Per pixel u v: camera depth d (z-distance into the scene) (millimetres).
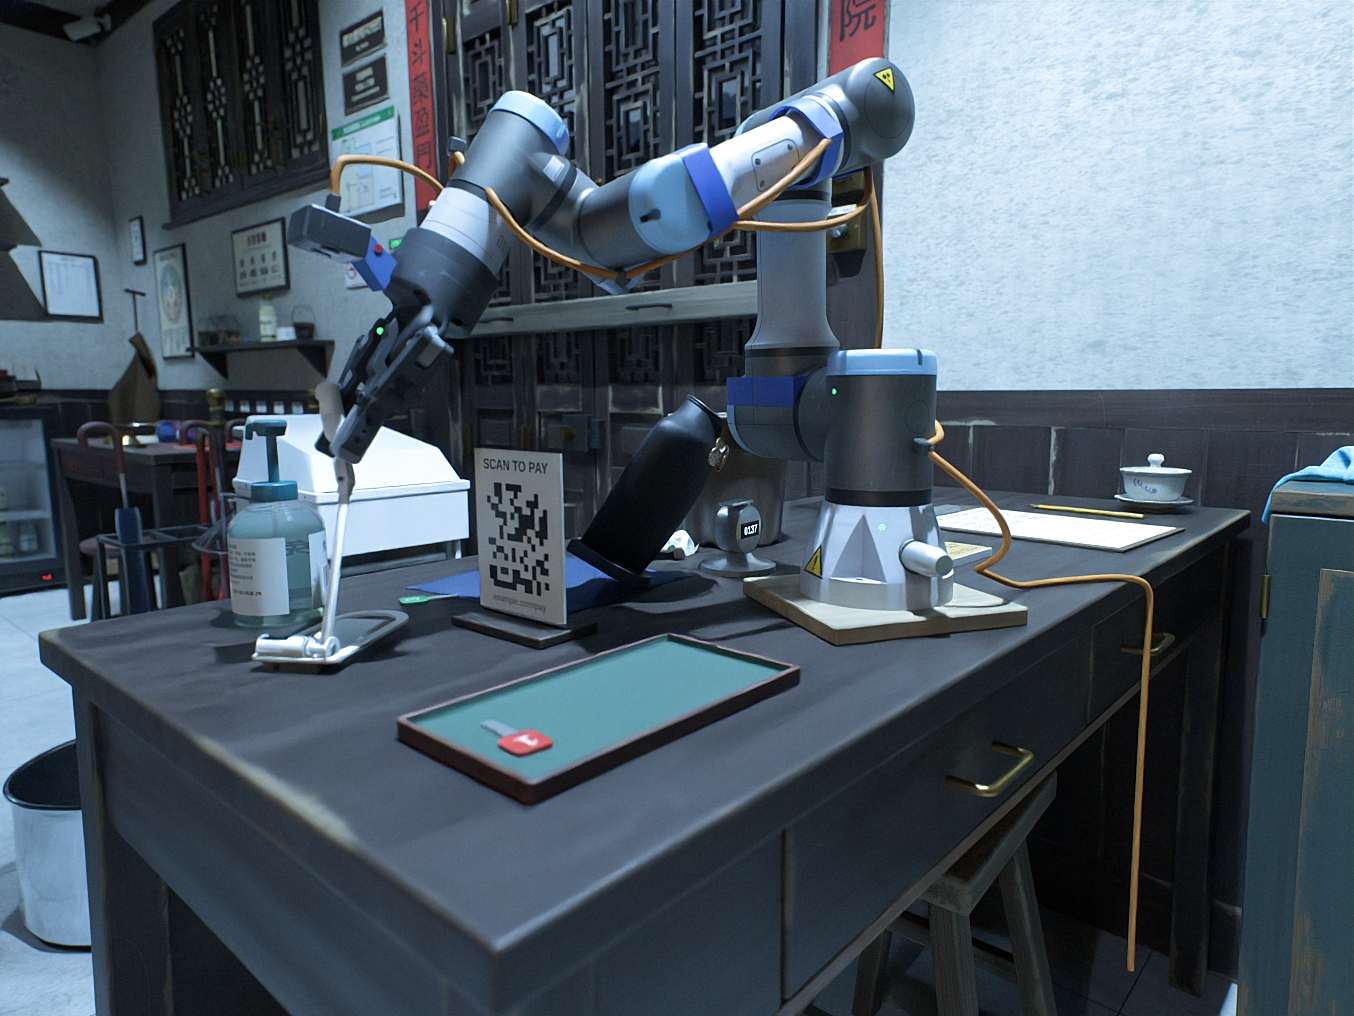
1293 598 1001
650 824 377
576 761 413
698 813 387
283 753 454
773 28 1823
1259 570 1349
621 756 434
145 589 2369
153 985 722
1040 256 1516
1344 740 983
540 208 666
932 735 589
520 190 648
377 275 607
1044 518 1223
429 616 722
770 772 427
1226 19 1313
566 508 2444
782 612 715
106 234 4686
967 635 662
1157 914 1499
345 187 3023
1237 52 1307
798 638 654
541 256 2403
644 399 2182
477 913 315
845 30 1719
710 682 542
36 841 1498
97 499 4752
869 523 686
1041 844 1620
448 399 2783
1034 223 1518
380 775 427
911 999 1384
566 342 2370
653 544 779
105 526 4788
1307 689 1002
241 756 451
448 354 590
